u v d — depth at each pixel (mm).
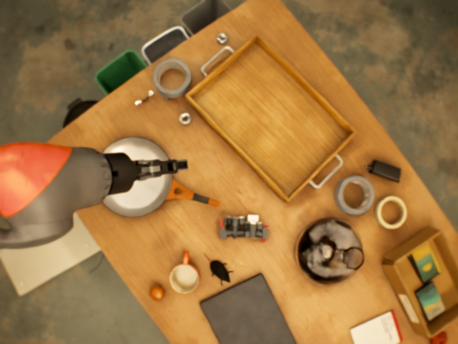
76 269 1964
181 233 1212
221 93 1253
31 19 2103
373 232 1230
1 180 556
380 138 1263
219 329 1164
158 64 1220
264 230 1192
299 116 1253
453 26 2180
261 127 1245
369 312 1202
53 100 2055
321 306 1200
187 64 1270
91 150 687
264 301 1178
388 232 1231
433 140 2096
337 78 1280
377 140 1262
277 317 1173
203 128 1249
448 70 2146
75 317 1937
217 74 1252
